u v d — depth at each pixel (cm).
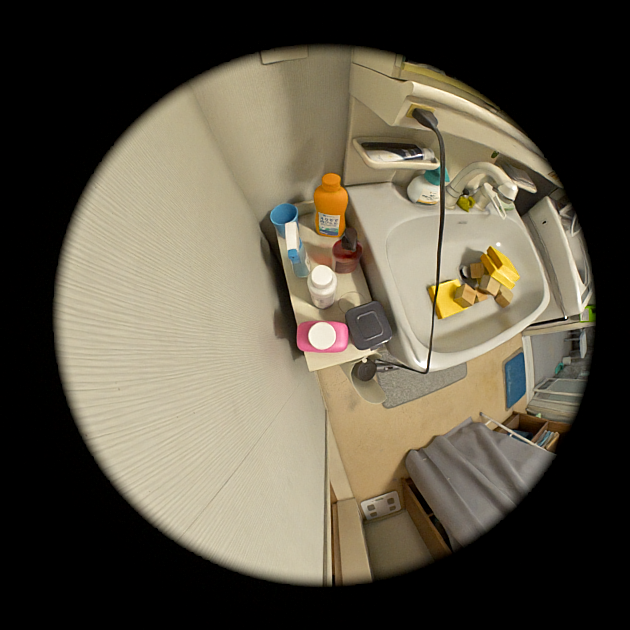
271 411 26.3
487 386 111.5
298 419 40.1
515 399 106.9
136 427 5.5
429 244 55.7
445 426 108.2
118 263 6.6
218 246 22.5
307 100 20.0
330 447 107.9
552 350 112.6
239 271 29.3
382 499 97.1
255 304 34.2
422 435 107.9
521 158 15.3
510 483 36.8
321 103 21.1
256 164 32.8
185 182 14.4
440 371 114.1
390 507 95.1
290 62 10.8
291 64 11.2
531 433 72.4
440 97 8.9
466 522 32.6
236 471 12.2
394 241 48.9
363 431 109.7
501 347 115.9
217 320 18.8
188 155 14.2
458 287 51.6
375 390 59.0
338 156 36.1
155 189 9.6
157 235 10.5
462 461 70.9
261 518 10.9
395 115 14.1
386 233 42.4
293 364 54.9
